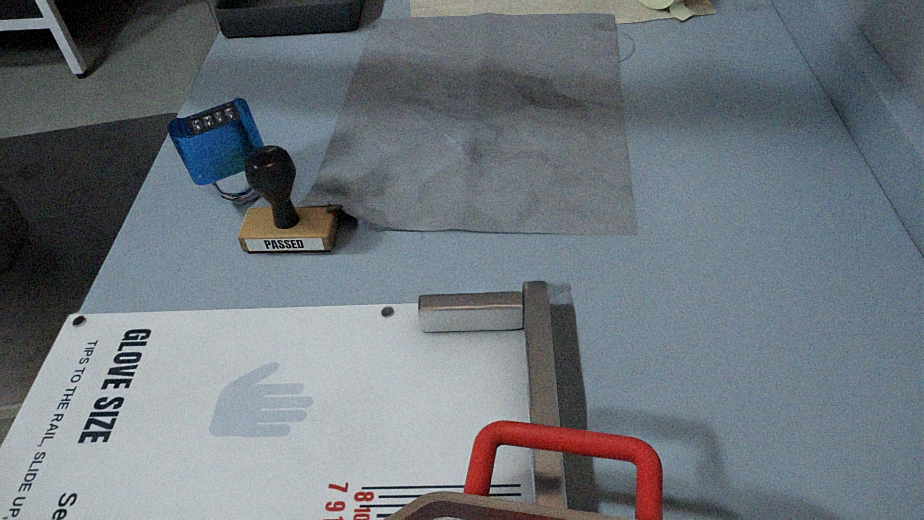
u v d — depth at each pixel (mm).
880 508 317
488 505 266
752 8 627
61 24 2268
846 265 416
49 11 2221
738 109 527
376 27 647
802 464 333
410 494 330
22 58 2518
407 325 399
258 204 488
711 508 322
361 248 452
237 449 352
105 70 2421
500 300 380
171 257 458
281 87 589
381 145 523
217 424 362
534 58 593
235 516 328
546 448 288
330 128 544
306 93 580
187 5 2718
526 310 380
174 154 535
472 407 359
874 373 364
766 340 383
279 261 449
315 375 379
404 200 479
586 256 434
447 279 429
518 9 650
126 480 344
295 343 395
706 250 431
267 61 619
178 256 458
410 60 602
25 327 678
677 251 432
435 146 518
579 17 630
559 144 511
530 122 532
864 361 370
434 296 385
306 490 334
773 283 410
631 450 281
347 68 603
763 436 344
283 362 387
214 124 437
